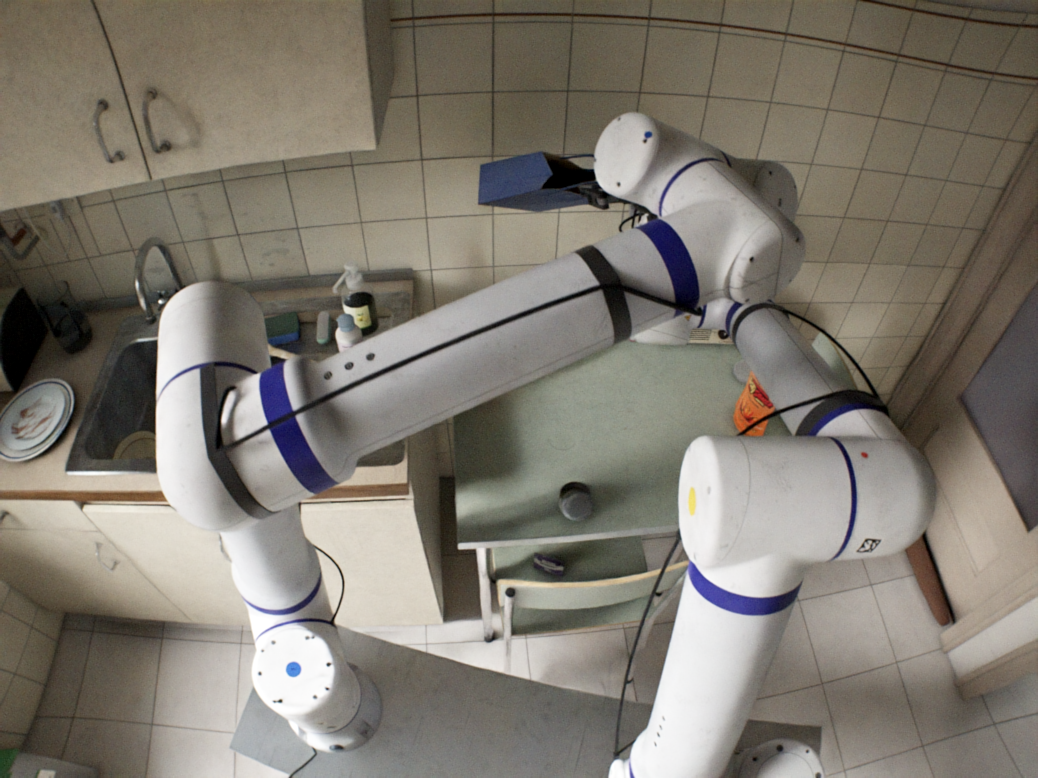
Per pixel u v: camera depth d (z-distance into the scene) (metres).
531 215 1.433
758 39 1.125
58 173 0.831
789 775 0.818
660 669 1.775
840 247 1.576
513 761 1.085
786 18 1.086
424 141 1.259
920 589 1.919
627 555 1.546
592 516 1.280
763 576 0.585
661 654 1.808
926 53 1.133
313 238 1.409
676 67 1.174
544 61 1.148
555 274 0.568
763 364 0.880
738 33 1.115
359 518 1.258
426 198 1.368
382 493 1.155
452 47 1.106
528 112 1.234
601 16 1.081
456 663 1.218
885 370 2.010
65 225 1.244
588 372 1.540
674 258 0.568
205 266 1.420
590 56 1.147
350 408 0.538
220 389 0.553
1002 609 1.494
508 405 1.465
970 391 1.798
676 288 0.575
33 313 1.318
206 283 0.652
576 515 1.271
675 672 0.701
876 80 1.193
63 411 1.196
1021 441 1.556
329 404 0.536
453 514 2.118
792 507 0.557
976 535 1.754
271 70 0.790
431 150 1.278
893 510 0.559
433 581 1.564
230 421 0.518
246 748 1.054
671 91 1.217
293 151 0.900
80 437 1.166
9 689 1.424
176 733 1.533
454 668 1.210
